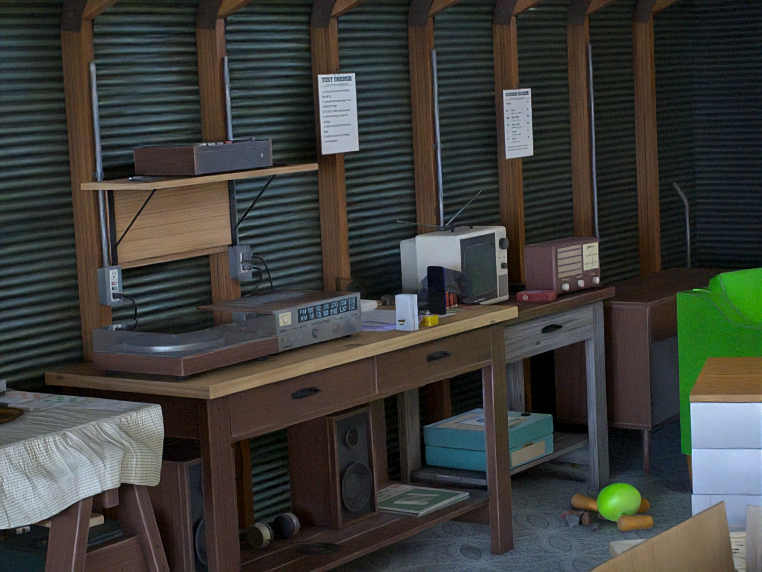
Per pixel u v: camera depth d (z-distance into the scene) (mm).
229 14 5789
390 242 6773
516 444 6524
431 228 6866
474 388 7287
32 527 5014
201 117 5869
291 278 6292
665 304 7161
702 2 8740
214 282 5927
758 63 8606
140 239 5492
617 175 8213
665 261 8642
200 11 5804
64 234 5390
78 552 3999
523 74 7525
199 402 4876
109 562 4119
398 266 6818
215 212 5772
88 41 5321
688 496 6806
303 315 5335
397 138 6792
